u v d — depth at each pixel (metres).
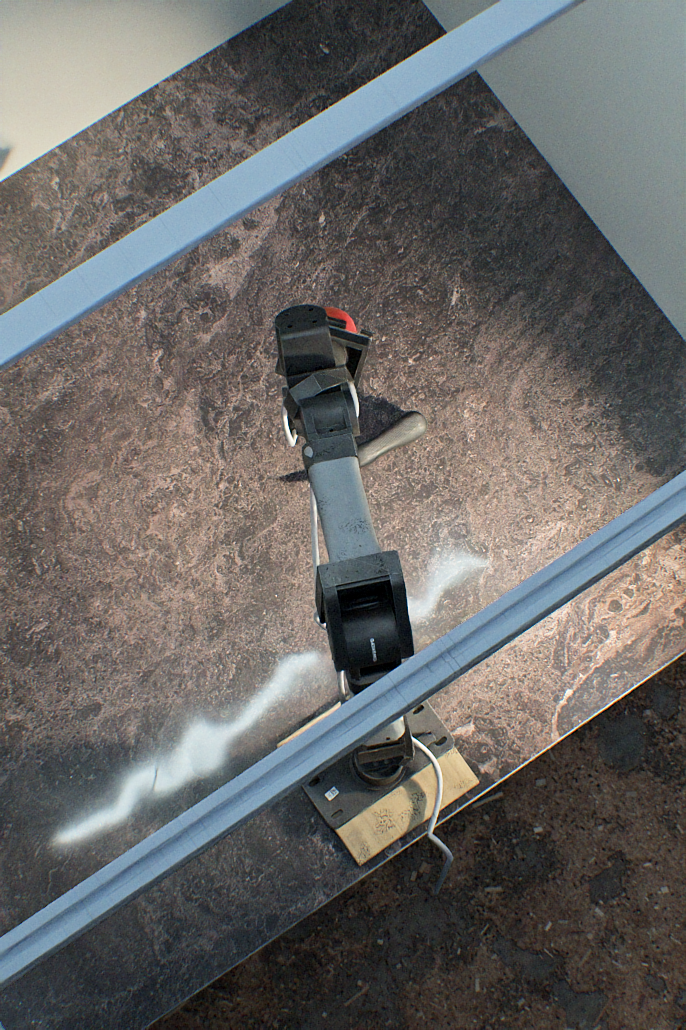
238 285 2.960
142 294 2.956
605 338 2.946
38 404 2.916
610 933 3.448
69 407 2.915
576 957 3.438
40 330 1.821
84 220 2.982
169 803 2.784
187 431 2.908
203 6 2.922
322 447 2.479
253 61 3.044
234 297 2.956
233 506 2.883
